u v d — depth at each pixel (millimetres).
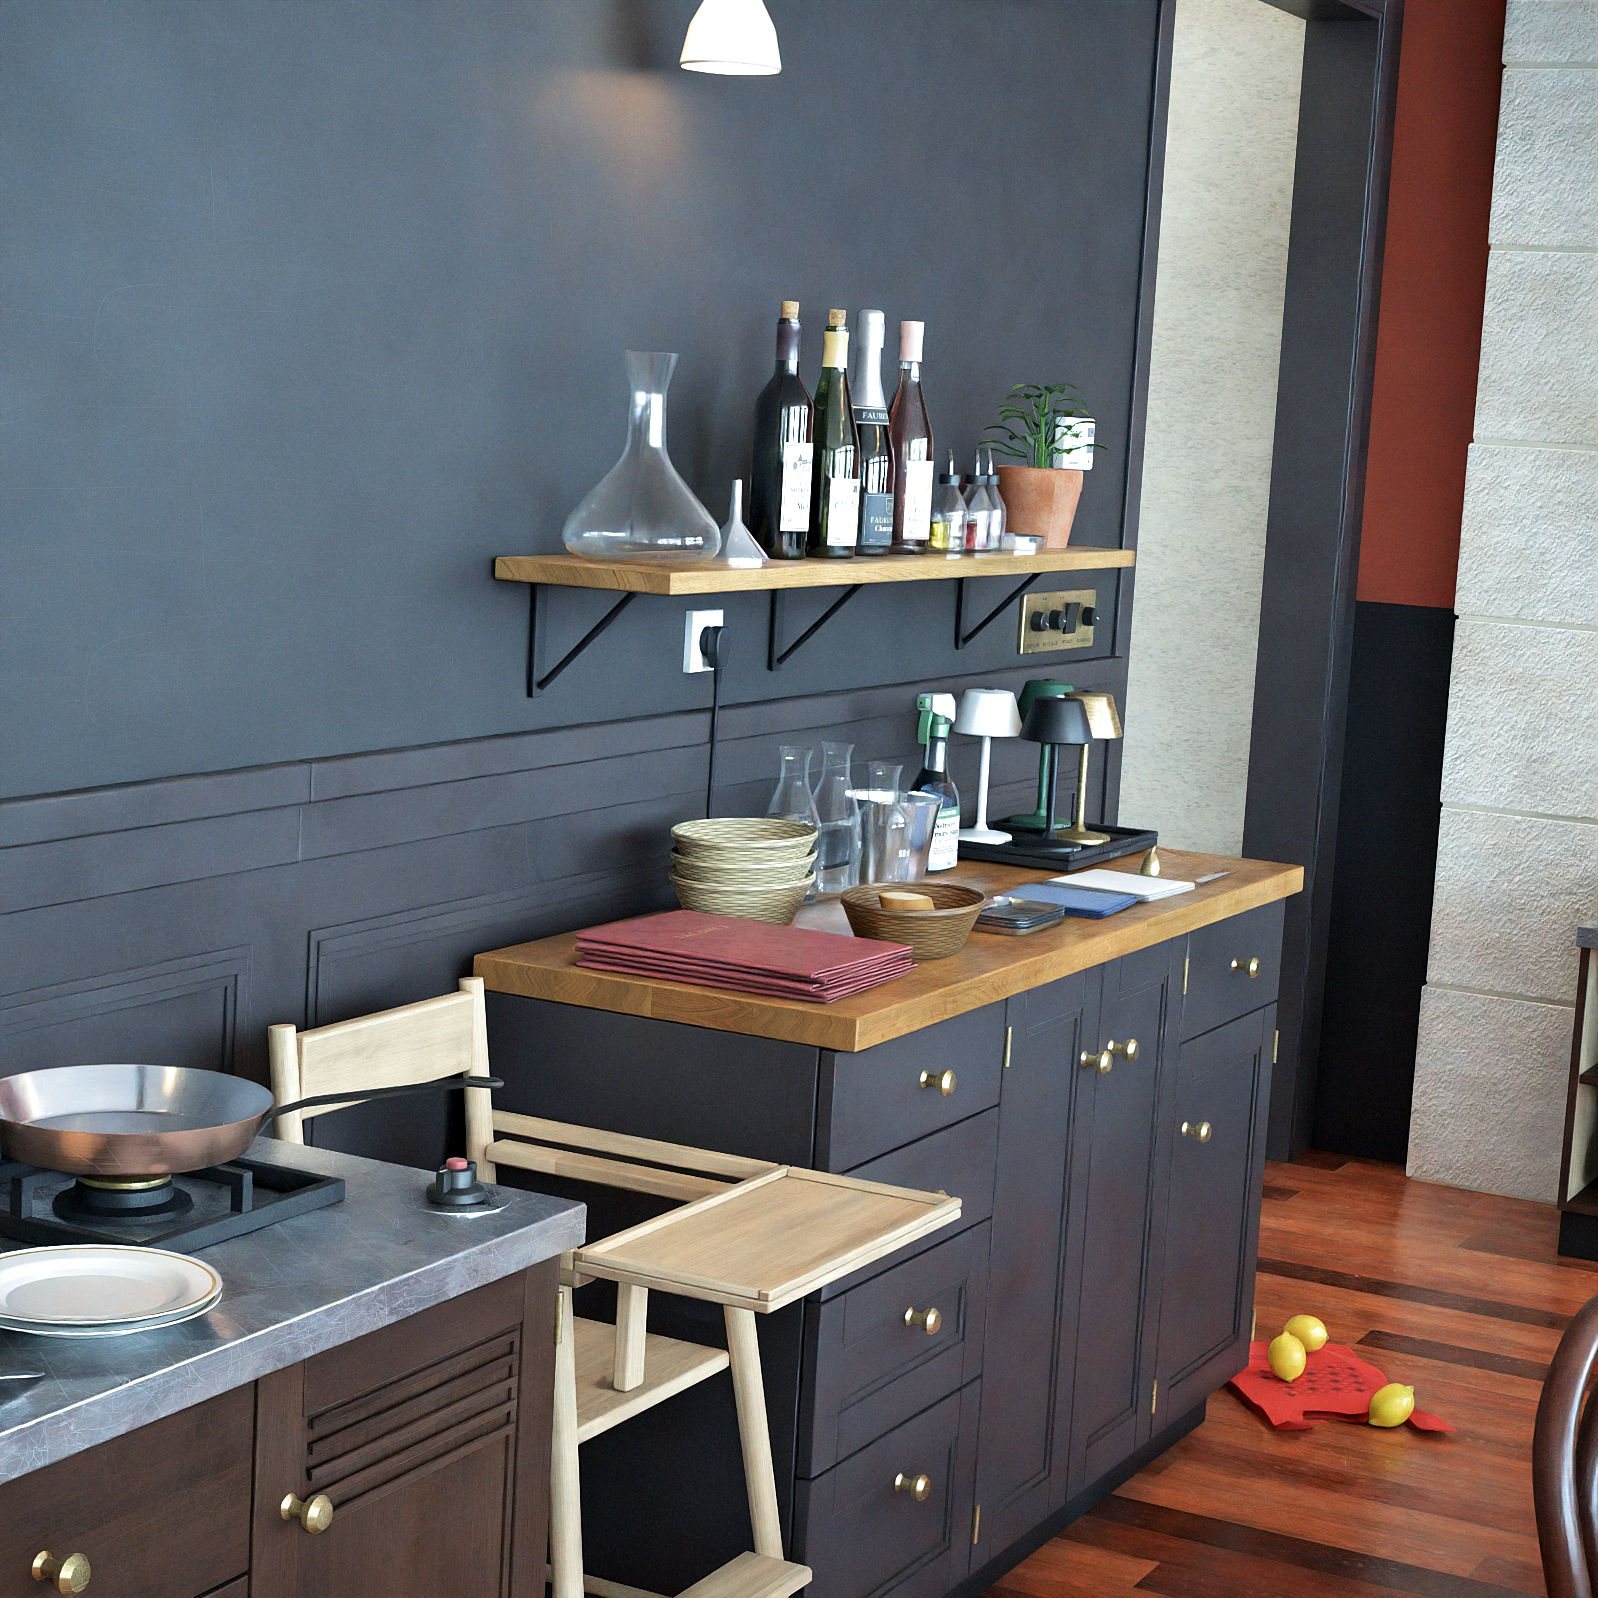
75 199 2826
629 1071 3422
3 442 2778
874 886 3770
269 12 3043
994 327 4657
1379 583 6394
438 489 3398
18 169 2755
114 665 2948
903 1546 3626
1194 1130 4310
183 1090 2781
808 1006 3321
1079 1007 3911
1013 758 4911
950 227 4481
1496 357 6113
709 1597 3149
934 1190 3570
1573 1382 2163
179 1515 2328
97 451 2892
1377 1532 4320
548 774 3647
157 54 2903
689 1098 3387
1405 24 6257
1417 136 6267
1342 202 6187
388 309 3276
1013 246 4685
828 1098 3305
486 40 3381
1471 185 6224
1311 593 6296
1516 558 6132
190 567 3033
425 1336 2604
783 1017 3320
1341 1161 6486
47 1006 2907
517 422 3523
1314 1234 5889
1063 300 4879
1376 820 6446
